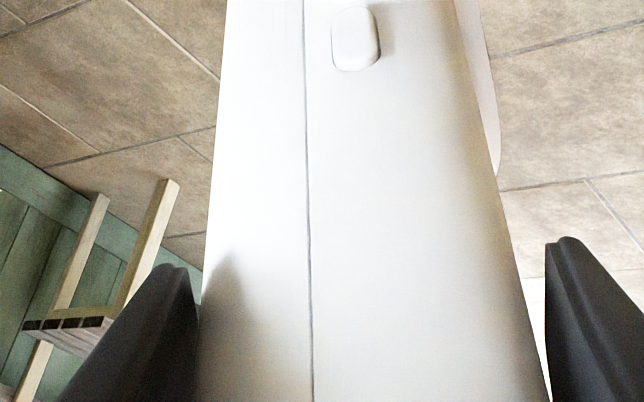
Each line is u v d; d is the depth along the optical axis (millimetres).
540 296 2529
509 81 1692
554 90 1685
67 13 1829
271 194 86
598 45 1548
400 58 96
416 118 89
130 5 1755
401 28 100
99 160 2409
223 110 102
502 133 1851
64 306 2451
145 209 2633
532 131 1820
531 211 2111
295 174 87
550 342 79
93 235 2554
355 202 82
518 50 1610
